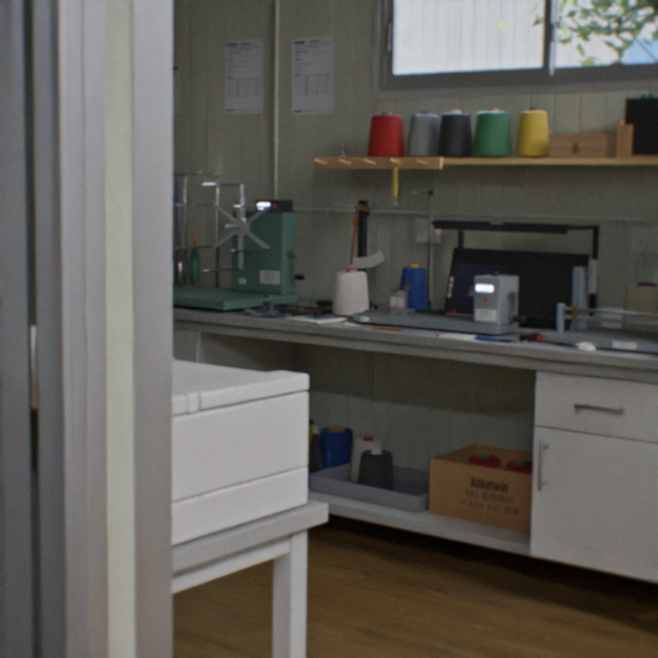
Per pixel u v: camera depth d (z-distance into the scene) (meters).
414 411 4.779
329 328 4.146
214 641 3.489
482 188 4.514
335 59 4.862
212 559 1.842
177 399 1.777
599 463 3.627
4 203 1.448
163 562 1.610
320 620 3.668
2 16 1.424
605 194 4.228
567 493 3.698
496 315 3.925
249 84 5.135
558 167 4.325
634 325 3.976
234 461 1.885
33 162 1.628
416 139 4.453
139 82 1.507
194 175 5.367
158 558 1.602
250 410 1.905
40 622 1.701
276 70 5.027
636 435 3.550
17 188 1.462
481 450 4.443
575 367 3.650
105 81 1.468
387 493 4.297
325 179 4.942
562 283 4.197
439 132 4.391
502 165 4.434
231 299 4.571
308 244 5.022
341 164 4.534
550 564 4.241
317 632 3.570
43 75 1.449
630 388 3.549
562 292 4.192
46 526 1.516
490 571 4.155
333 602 3.827
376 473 4.368
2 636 1.509
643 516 3.558
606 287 4.254
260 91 5.103
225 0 5.177
